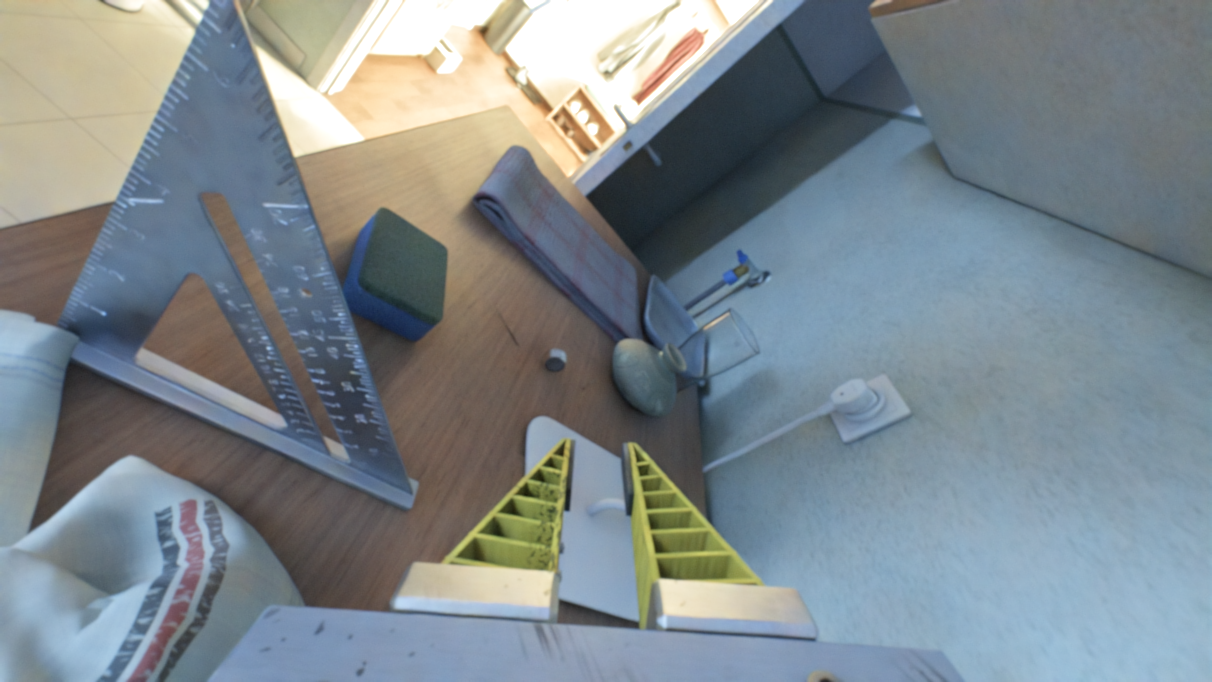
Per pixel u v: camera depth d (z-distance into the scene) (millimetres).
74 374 205
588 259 715
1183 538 324
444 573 97
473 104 3298
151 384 221
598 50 4461
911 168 940
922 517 450
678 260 1545
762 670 77
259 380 264
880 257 796
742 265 1022
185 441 223
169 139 154
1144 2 322
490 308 476
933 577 408
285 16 1872
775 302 926
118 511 177
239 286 192
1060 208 575
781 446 640
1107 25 359
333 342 211
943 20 549
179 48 1547
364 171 438
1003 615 359
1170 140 372
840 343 709
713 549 123
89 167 1138
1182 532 326
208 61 140
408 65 2823
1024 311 535
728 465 685
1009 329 531
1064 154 503
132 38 1428
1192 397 376
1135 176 430
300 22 1875
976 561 396
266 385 228
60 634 139
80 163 1127
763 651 80
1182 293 436
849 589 448
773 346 823
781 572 508
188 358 243
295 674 70
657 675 75
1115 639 312
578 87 4344
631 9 4265
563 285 628
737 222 1417
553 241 646
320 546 243
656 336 763
